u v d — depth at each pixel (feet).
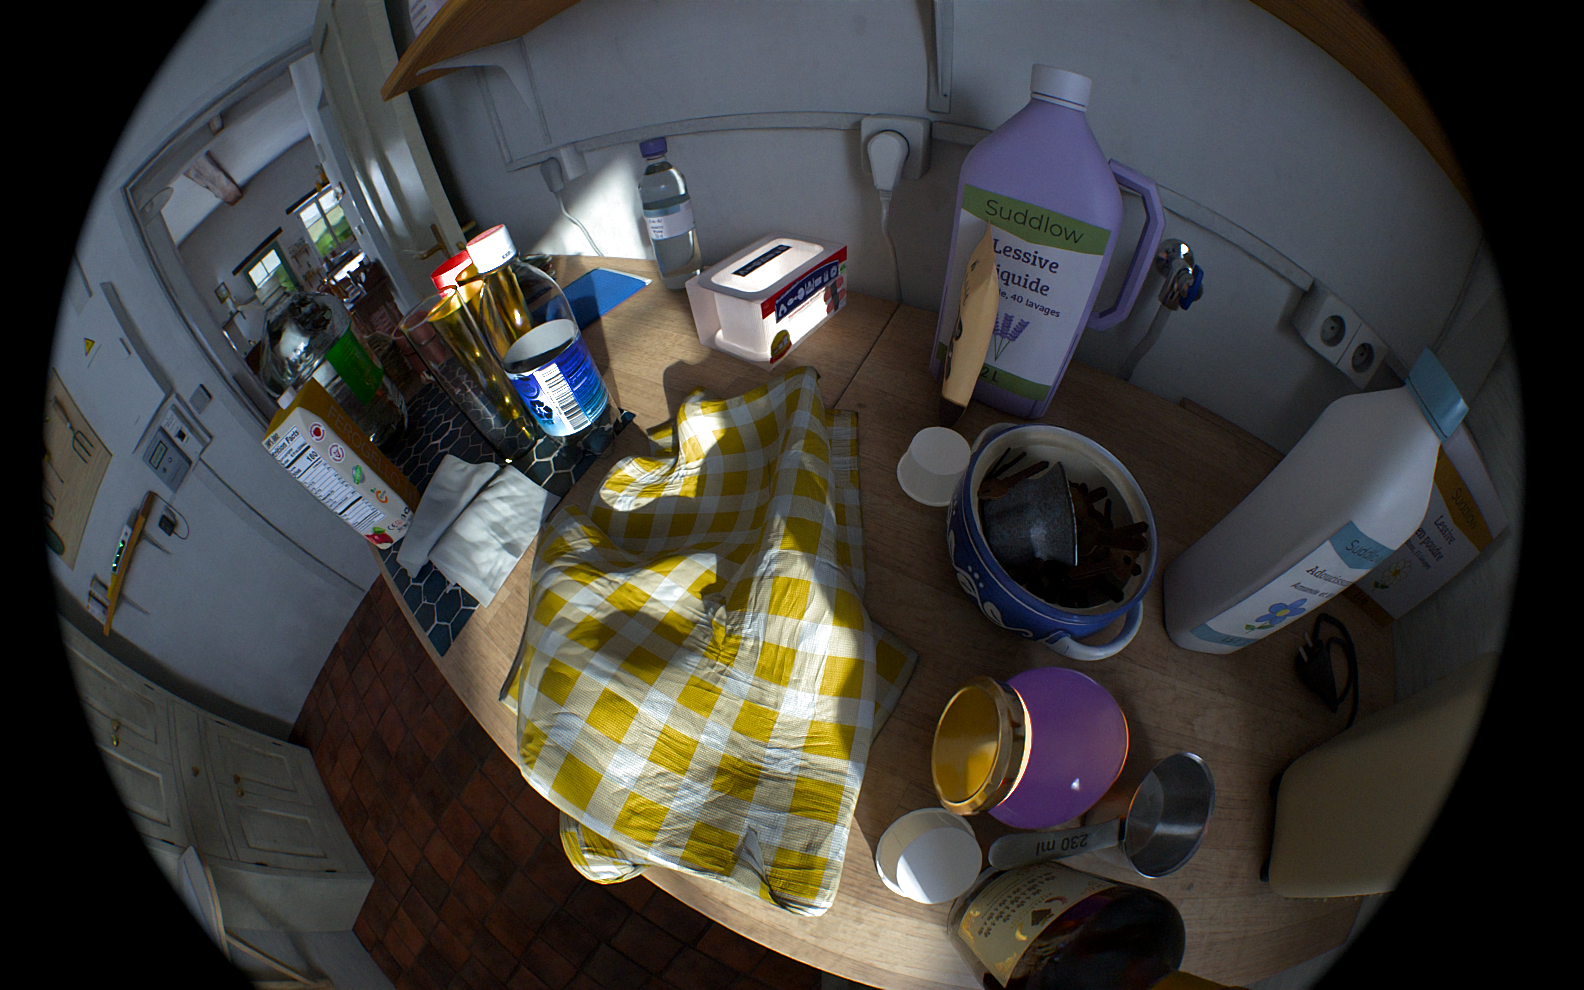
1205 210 0.698
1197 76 0.425
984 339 0.848
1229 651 0.608
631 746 0.541
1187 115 0.546
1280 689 0.507
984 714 0.525
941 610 0.869
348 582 3.700
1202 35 0.305
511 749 0.707
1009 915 0.319
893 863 0.499
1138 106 0.637
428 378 1.647
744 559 0.869
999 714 0.487
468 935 1.546
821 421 0.960
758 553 0.757
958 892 0.430
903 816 0.607
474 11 0.608
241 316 8.661
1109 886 0.257
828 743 0.590
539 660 0.622
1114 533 0.721
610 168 1.808
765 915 0.499
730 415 1.083
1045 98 0.563
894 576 0.931
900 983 0.365
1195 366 1.104
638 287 1.854
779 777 0.556
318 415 0.690
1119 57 0.551
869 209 1.451
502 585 0.975
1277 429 0.954
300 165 8.246
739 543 0.924
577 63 1.301
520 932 1.749
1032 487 0.769
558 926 1.887
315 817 1.577
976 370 0.921
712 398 1.156
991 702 0.522
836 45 0.963
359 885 1.339
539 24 1.097
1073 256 0.743
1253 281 0.736
